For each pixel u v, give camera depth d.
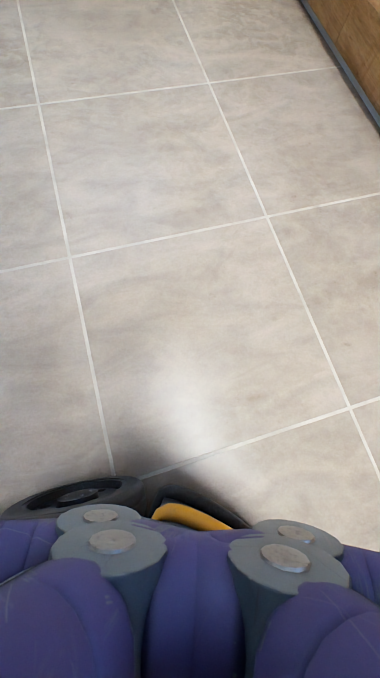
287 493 0.450
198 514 0.277
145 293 0.533
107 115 0.655
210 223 0.589
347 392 0.506
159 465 0.449
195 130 0.662
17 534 0.054
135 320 0.516
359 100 0.734
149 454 0.452
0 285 0.516
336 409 0.495
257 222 0.599
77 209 0.575
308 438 0.478
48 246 0.546
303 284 0.563
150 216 0.583
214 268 0.559
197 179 0.620
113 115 0.657
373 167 0.669
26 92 0.658
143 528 0.056
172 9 0.787
